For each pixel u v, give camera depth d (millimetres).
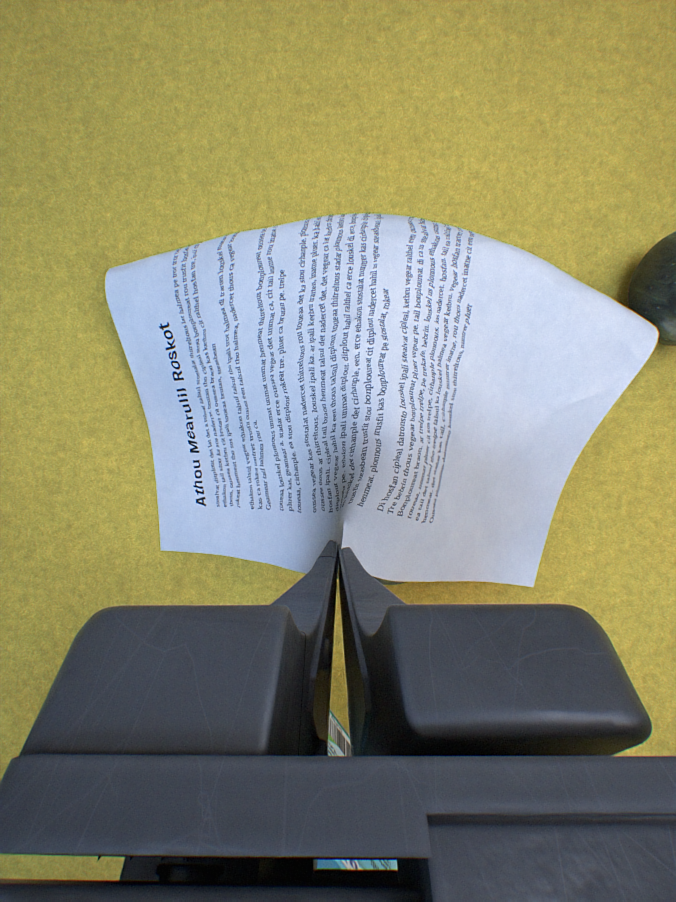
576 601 213
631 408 212
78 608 222
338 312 157
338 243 165
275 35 216
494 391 183
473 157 213
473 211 213
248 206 217
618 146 211
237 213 217
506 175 213
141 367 205
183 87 218
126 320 197
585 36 211
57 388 221
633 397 211
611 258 211
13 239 221
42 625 222
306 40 215
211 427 196
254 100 216
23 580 223
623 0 210
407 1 213
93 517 221
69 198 220
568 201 212
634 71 210
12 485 222
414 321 157
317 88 215
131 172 219
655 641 212
